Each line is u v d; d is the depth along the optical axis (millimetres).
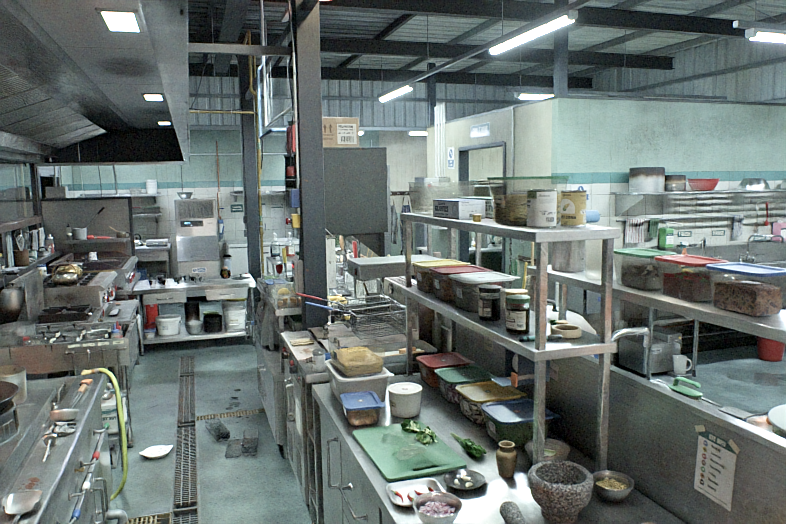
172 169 9654
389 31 7236
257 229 7426
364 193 3925
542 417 1808
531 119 5872
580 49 8757
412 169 10826
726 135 6028
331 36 7774
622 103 5630
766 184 5830
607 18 6381
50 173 7918
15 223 6079
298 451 3320
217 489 3608
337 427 2330
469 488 1804
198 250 9234
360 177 3906
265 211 10157
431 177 8393
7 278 5112
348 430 2297
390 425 2301
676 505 1673
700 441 1580
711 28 6786
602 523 1639
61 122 5471
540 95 7074
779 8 6627
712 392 5060
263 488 3614
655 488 1750
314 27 3547
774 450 1370
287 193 4788
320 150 3641
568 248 2298
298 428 3278
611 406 1925
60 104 4665
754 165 6178
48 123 5254
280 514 3325
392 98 10571
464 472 1916
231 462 3959
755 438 1413
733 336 6355
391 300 3604
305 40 3541
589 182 5621
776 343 5797
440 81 10002
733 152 6078
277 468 3868
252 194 7360
